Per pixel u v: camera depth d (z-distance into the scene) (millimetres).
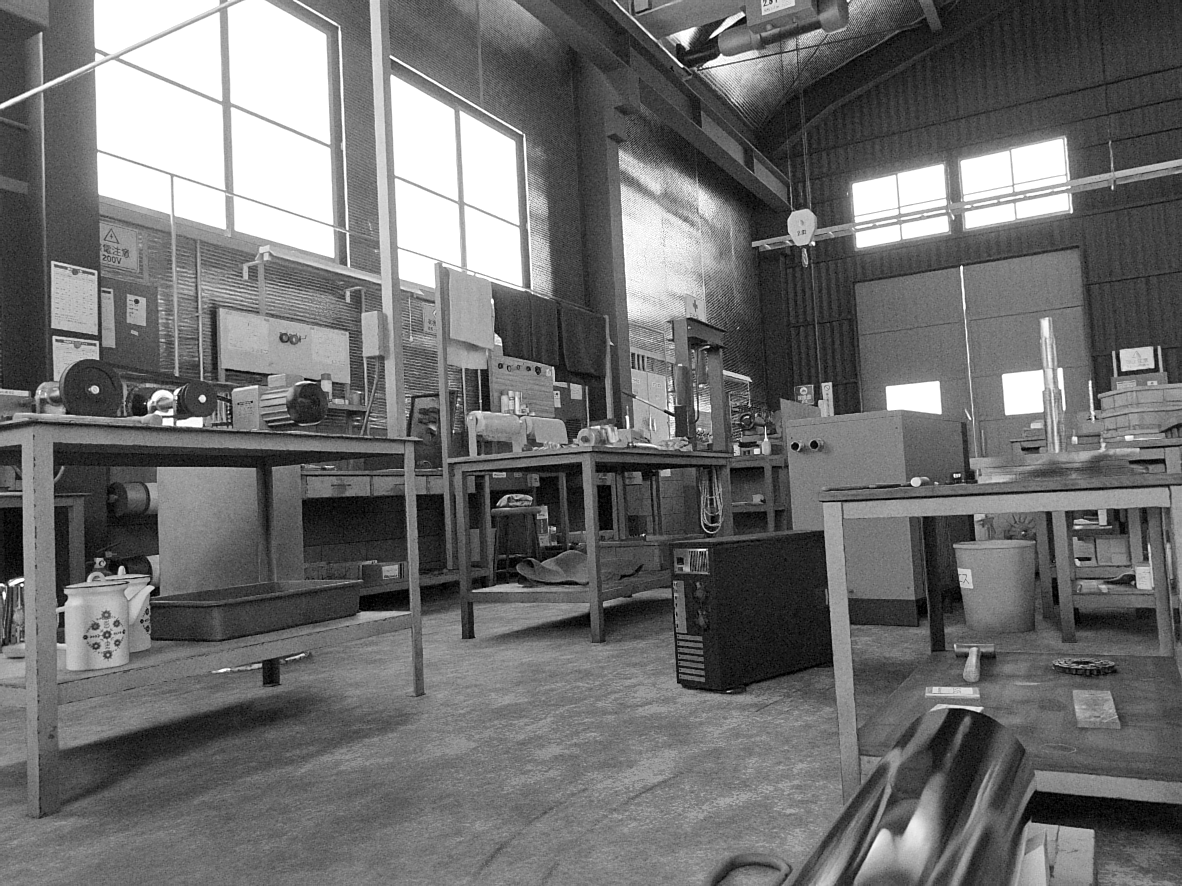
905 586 3755
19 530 4321
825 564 3033
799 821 1603
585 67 9540
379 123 2988
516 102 8521
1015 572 3463
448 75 7620
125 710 2904
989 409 13149
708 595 2700
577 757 2084
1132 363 12131
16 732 2669
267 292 5761
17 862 1611
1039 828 1210
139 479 4898
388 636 4320
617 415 9249
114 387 2329
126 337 4876
